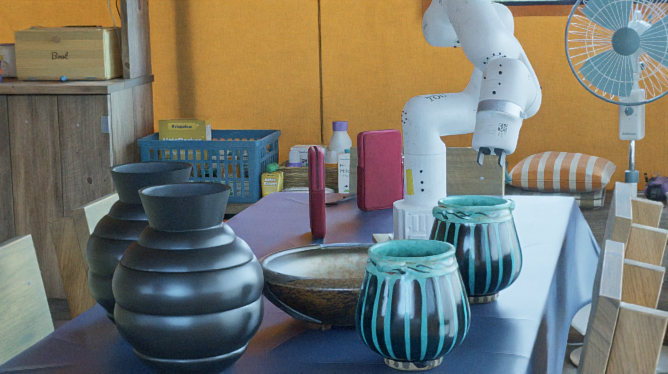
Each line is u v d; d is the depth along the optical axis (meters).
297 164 5.194
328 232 2.871
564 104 5.262
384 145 3.092
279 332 2.098
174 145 5.151
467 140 5.351
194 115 5.580
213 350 1.838
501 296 2.289
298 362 1.938
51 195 5.190
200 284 1.807
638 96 4.405
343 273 2.289
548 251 2.622
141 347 1.846
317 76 5.460
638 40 4.309
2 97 5.168
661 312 1.907
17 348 2.270
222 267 1.828
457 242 2.195
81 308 2.710
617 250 2.165
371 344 1.868
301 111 5.488
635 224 2.486
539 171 4.837
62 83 5.172
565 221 2.920
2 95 5.167
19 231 5.241
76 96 5.105
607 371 1.915
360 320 1.875
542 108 5.278
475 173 3.367
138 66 5.376
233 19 5.483
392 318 1.835
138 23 5.371
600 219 4.771
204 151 5.326
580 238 3.201
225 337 1.832
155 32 5.555
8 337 2.248
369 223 2.960
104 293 2.054
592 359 1.886
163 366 1.852
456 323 1.851
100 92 5.053
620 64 4.398
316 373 1.884
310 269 2.279
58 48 5.268
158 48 5.562
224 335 1.829
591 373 1.890
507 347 1.981
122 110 5.216
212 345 1.829
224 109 5.549
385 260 1.845
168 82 5.578
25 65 5.308
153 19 5.549
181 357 1.839
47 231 5.217
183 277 1.807
